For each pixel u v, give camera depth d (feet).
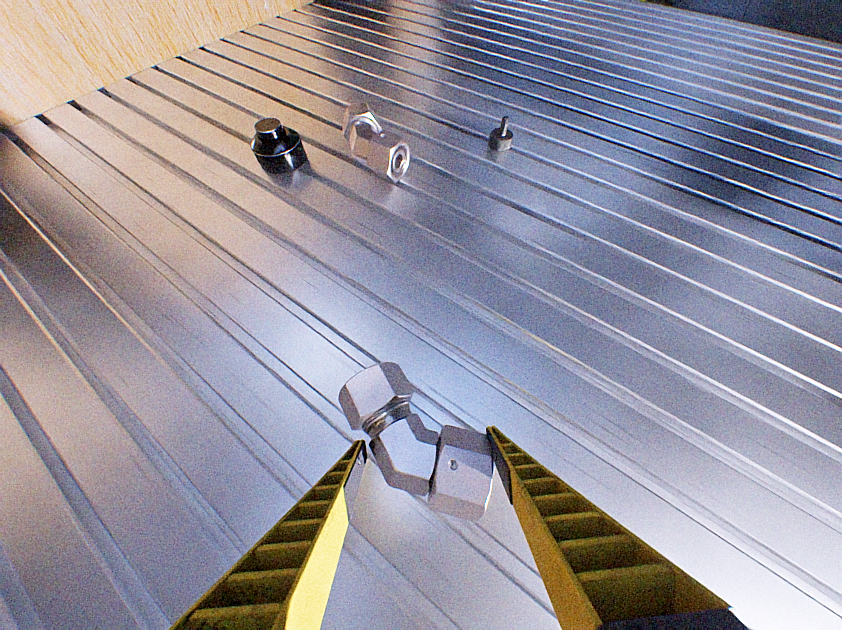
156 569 0.451
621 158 0.959
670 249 0.766
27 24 1.001
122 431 0.552
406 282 0.717
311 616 0.248
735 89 1.193
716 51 1.376
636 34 1.472
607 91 1.180
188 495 0.521
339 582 0.444
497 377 0.615
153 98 1.172
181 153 0.985
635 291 0.702
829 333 0.645
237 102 1.149
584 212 0.835
